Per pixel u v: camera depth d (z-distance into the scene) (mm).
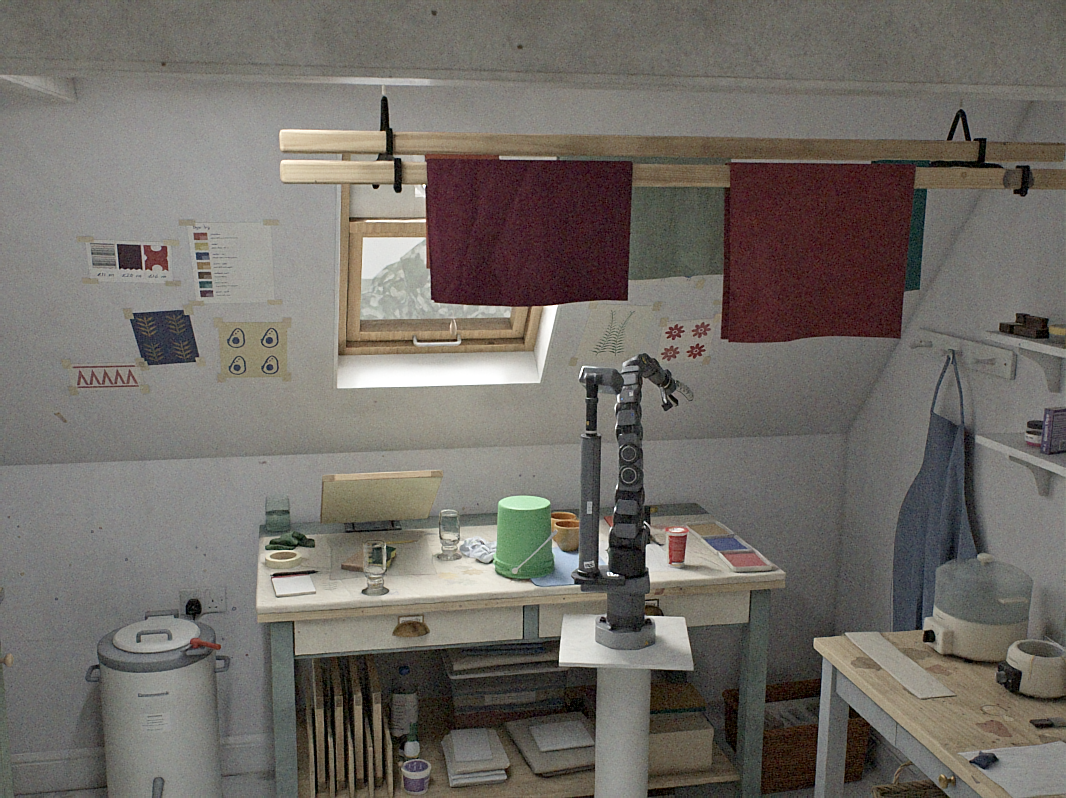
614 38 1238
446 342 3730
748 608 3460
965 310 3501
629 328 3624
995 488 3383
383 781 3527
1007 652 2910
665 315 3605
